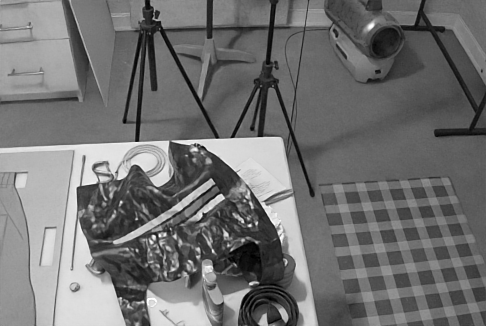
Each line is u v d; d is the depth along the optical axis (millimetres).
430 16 3003
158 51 2798
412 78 2735
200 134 2412
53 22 2158
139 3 2732
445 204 2195
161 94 2578
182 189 1124
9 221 1169
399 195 2221
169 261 1062
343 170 2302
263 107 1981
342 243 2057
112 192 1213
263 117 2020
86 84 2613
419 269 1987
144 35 1795
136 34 2894
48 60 2302
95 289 1083
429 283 1945
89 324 1031
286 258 1069
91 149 1334
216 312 977
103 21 2628
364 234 2086
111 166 1300
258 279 1075
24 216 1183
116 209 1149
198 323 1044
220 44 2853
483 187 2265
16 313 1024
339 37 2723
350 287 1931
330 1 2725
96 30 2463
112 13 2854
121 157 1320
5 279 1073
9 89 2399
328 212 2152
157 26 1806
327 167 2311
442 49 2674
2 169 1272
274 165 1320
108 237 1154
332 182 2257
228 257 1088
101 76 2473
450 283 1946
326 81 2685
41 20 2144
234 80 2662
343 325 1834
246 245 1069
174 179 1252
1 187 1228
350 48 2632
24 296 1051
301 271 1129
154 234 1097
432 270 1984
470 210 2180
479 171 2327
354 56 2605
